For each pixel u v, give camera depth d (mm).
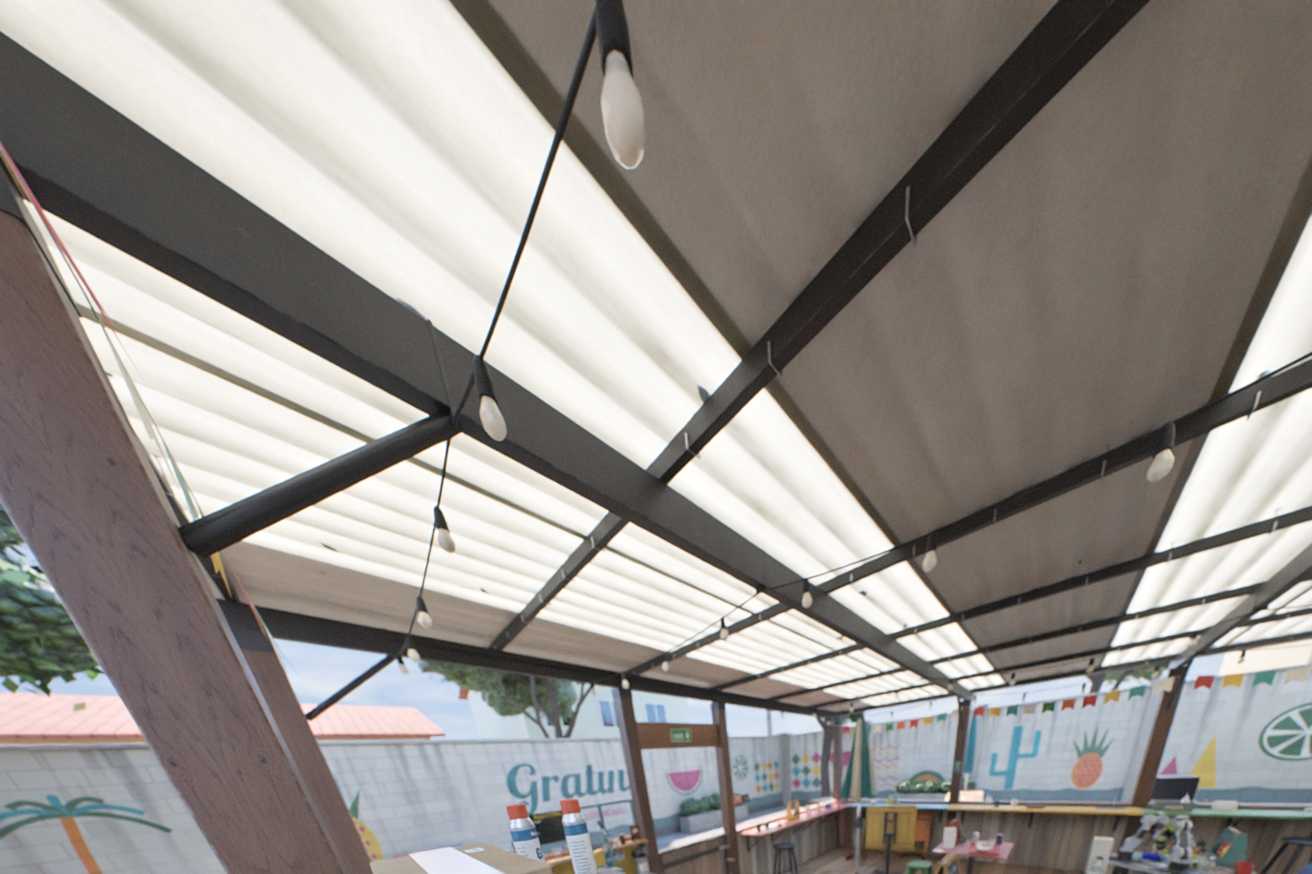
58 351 483
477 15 484
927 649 3456
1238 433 1240
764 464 1222
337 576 1723
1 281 453
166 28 481
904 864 5838
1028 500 1403
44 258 484
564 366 920
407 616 2146
